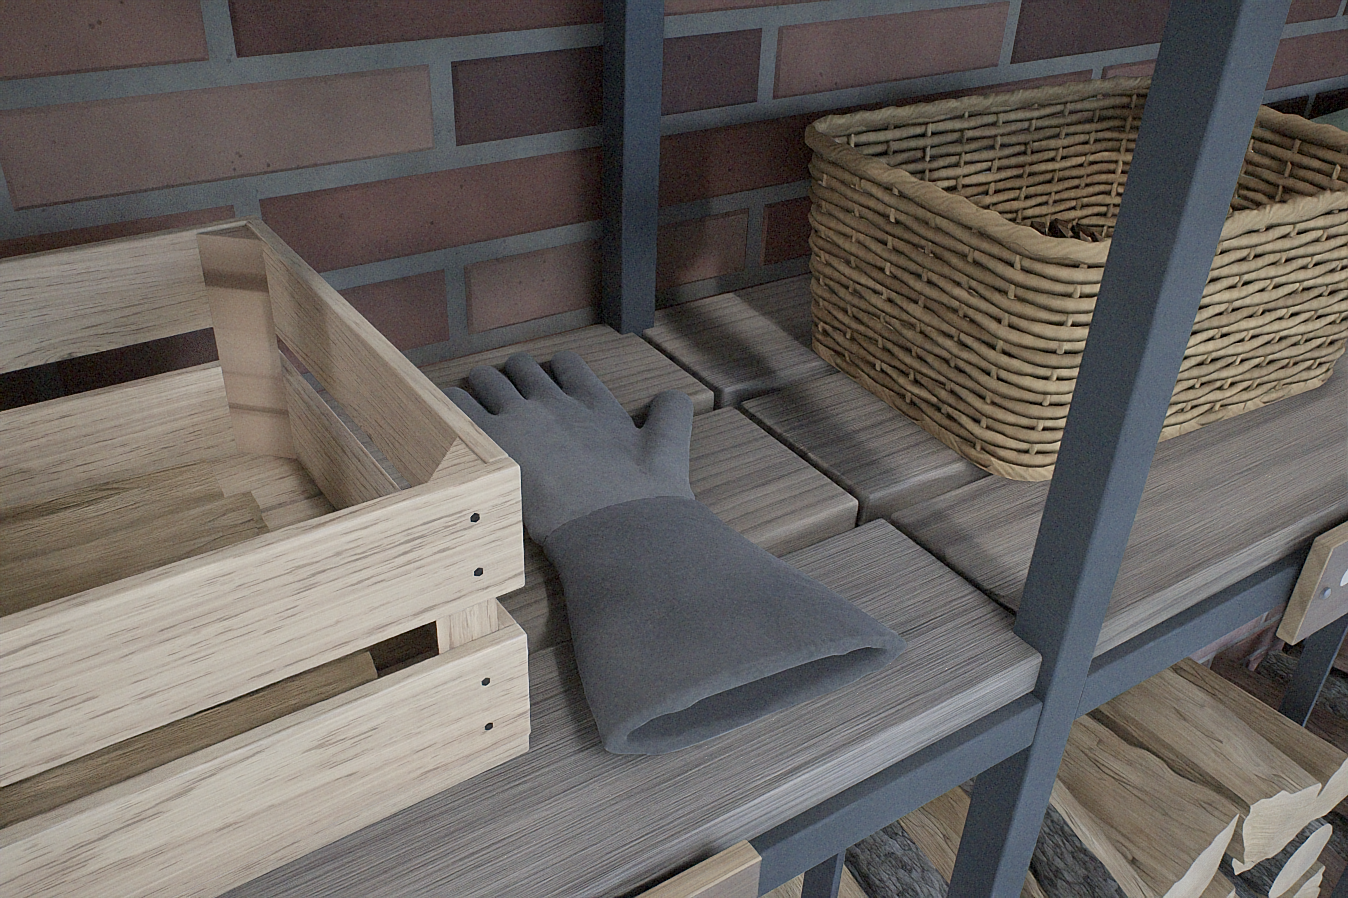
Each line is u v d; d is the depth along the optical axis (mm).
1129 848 1063
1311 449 750
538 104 782
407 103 732
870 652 545
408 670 445
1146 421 499
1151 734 1136
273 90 683
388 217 760
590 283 875
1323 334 783
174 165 671
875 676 552
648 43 753
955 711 546
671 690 492
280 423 661
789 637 519
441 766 472
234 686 393
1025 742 586
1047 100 890
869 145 822
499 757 494
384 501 401
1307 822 1120
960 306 685
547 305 863
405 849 458
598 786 488
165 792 397
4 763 356
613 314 856
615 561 576
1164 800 1084
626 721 484
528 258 834
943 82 987
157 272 604
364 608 411
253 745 411
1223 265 670
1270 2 409
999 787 624
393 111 729
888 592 607
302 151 709
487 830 467
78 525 555
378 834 463
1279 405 800
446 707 458
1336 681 1830
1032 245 615
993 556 638
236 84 673
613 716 489
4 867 373
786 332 869
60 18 606
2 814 411
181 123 663
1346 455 745
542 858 456
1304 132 830
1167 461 731
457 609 437
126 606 356
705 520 616
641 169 796
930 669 558
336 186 734
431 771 470
